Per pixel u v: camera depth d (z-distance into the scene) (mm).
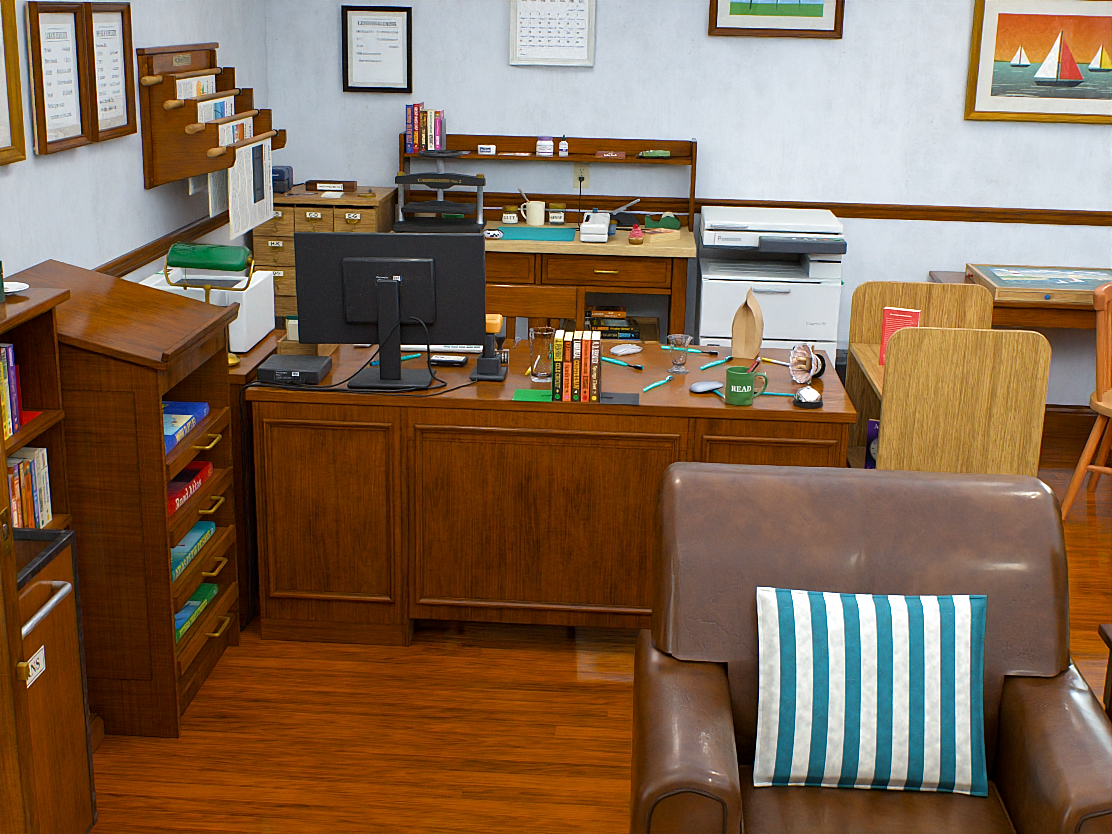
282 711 3803
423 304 4056
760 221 5777
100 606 3558
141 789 3409
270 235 5933
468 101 6222
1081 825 2309
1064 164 6131
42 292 3269
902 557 2777
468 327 4095
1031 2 5938
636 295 6407
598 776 3516
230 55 5681
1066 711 2546
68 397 3413
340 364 4326
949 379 3891
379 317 4050
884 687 2596
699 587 2782
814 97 6123
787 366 4422
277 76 6245
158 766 3514
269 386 4026
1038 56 5995
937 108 6102
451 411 4000
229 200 4865
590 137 6230
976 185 6179
